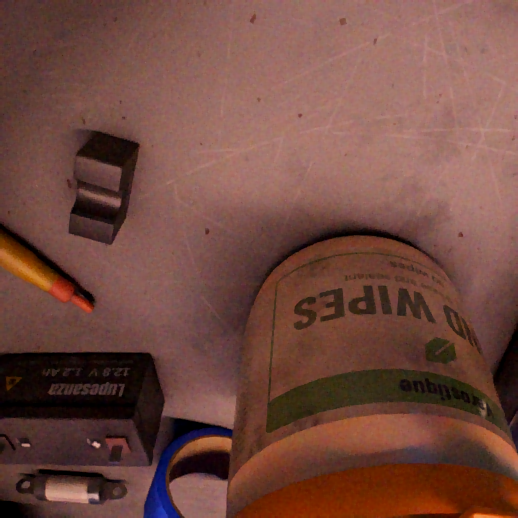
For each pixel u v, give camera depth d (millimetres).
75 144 202
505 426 195
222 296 269
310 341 195
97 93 190
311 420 167
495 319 303
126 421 251
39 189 213
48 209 220
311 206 240
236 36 184
